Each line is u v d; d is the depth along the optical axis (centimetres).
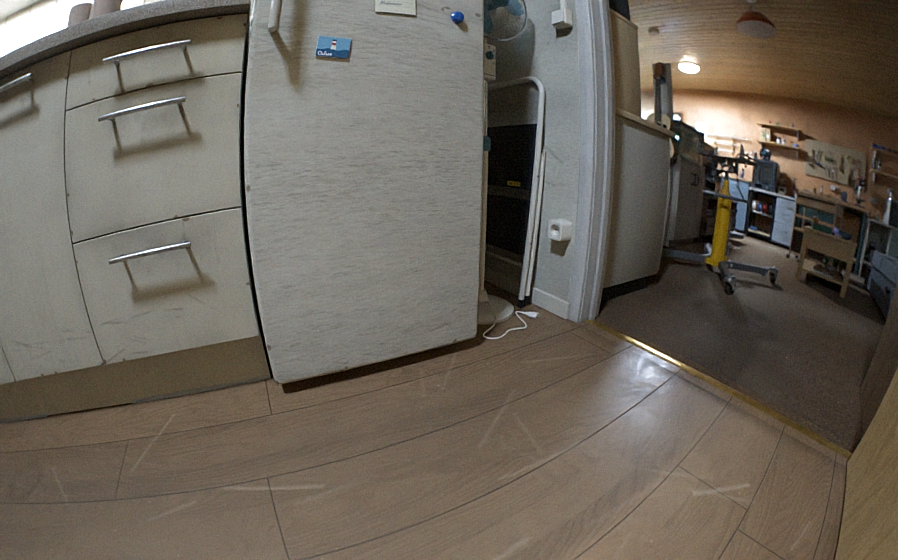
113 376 58.7
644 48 336.0
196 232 59.0
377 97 66.0
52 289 41.0
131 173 47.0
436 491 54.1
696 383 79.4
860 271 226.4
